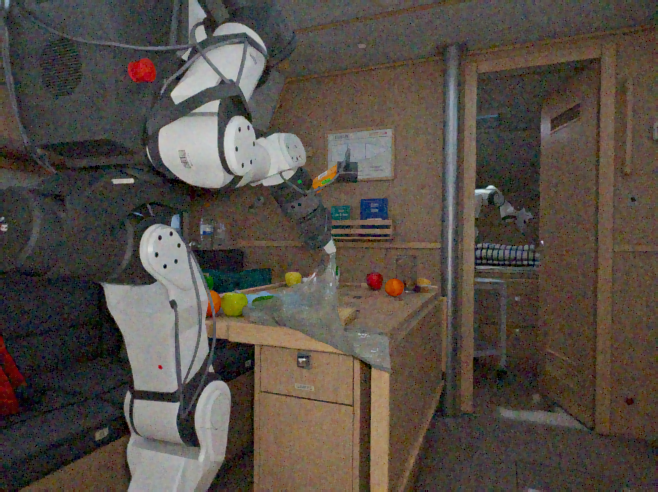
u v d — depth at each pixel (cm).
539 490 161.3
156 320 76.4
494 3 184.3
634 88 203.2
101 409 121.2
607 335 207.0
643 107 202.0
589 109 216.1
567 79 253.4
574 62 229.5
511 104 300.0
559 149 245.6
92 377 146.8
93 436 115.0
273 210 276.2
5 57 63.5
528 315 318.2
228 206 289.0
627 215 204.7
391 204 247.3
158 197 71.9
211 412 81.3
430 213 239.1
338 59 242.4
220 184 59.1
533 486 164.0
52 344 159.8
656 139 197.9
